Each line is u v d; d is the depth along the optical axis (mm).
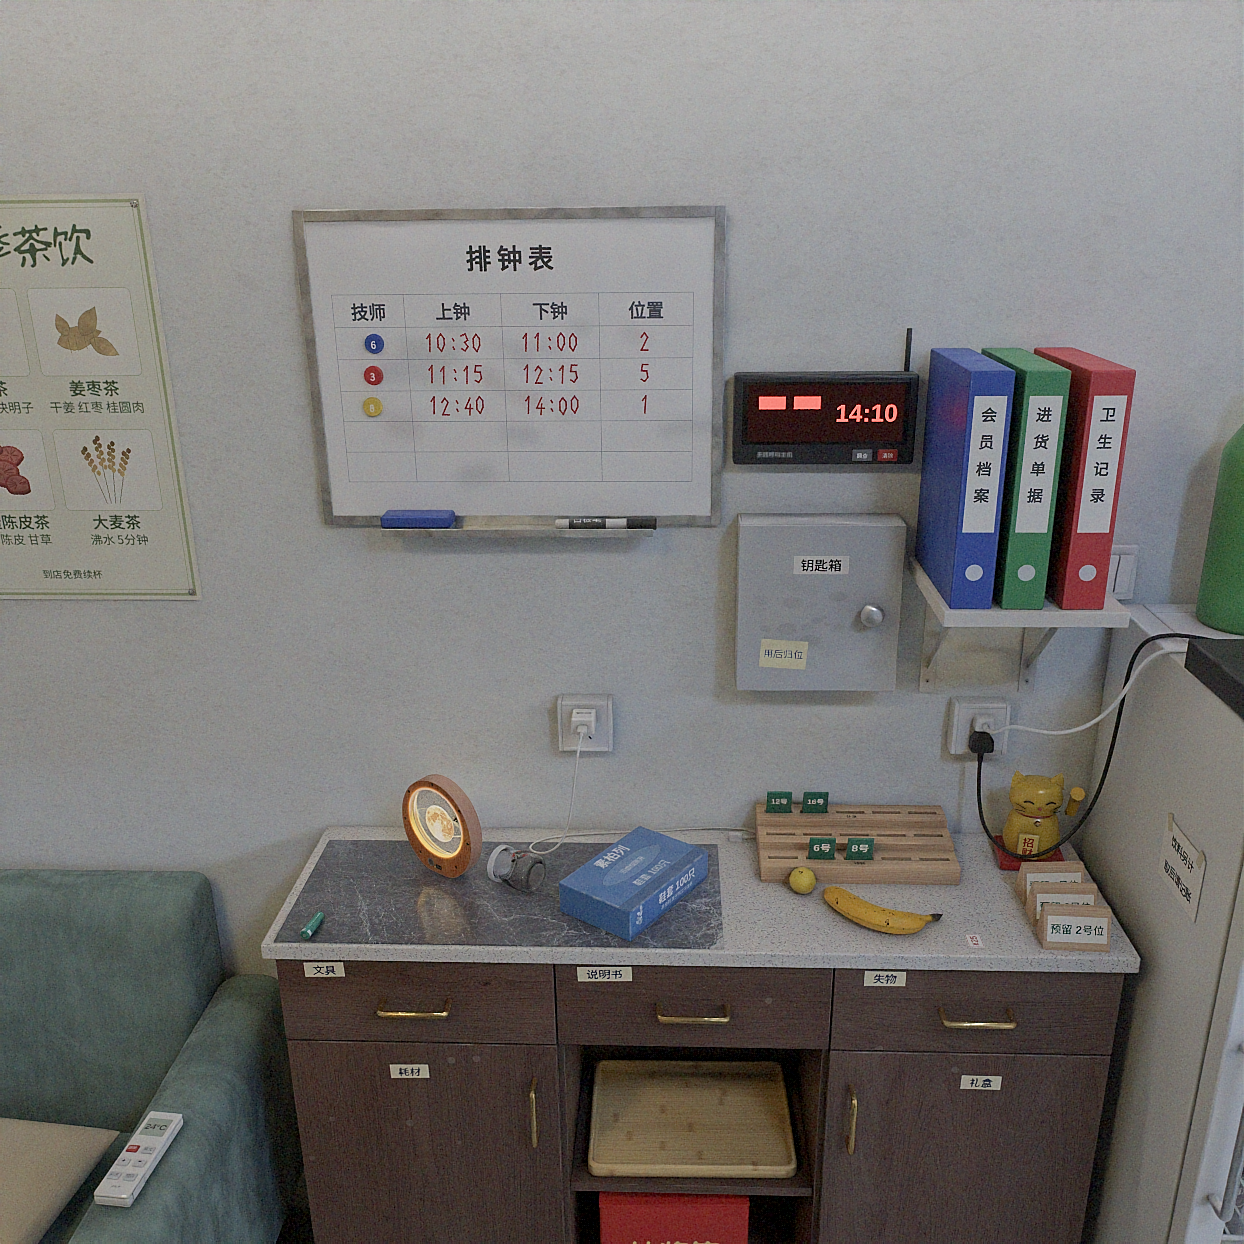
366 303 1632
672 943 1613
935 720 1831
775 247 1596
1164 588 1741
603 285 1611
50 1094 1937
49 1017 1912
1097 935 1587
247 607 1812
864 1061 1666
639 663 1817
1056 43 1496
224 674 1853
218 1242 1709
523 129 1557
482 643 1817
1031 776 1775
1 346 1682
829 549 1669
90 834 1966
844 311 1621
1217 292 1593
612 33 1513
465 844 1726
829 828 1826
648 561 1759
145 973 1891
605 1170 1807
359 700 1859
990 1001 1621
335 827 1929
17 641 1848
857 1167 1733
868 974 1613
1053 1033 1636
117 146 1585
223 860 1974
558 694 1841
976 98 1522
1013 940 1615
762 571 1684
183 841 1964
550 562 1766
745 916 1676
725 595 1773
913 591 1759
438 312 1633
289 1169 2030
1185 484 1686
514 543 1758
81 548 1784
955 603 1509
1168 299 1598
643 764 1878
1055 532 1529
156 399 1699
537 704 1849
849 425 1639
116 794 1937
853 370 1649
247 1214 1826
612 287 1611
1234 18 1478
